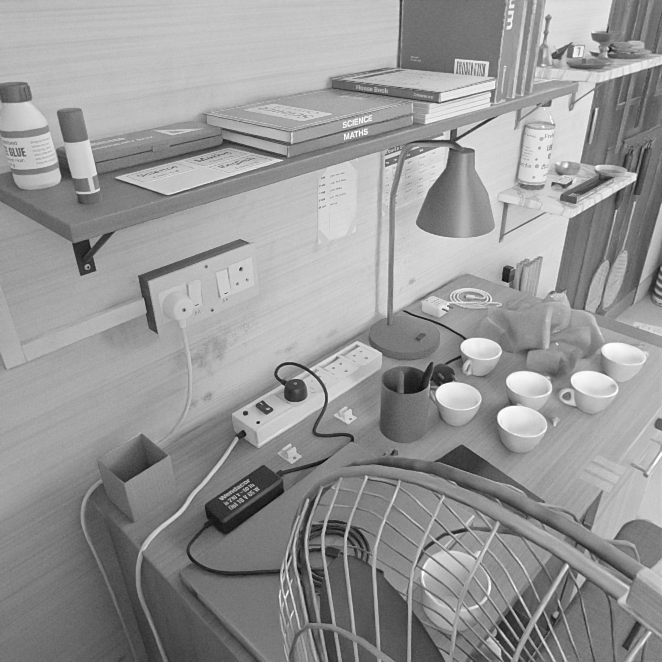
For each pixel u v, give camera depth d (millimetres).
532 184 1509
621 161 2086
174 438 1002
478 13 927
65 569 931
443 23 975
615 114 1899
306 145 713
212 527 821
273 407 986
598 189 1505
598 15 1576
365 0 969
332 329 1214
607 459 922
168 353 929
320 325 1181
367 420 1012
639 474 1214
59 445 845
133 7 709
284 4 860
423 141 1005
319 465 921
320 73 954
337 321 1216
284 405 991
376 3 988
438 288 1468
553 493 864
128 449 871
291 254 1051
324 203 1065
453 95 850
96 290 803
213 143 746
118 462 865
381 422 972
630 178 1611
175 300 836
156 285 827
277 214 993
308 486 854
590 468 906
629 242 2490
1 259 700
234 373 1051
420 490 844
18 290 727
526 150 1482
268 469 874
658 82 2065
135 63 734
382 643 674
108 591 1015
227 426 1005
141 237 824
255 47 850
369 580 720
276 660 637
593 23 1571
